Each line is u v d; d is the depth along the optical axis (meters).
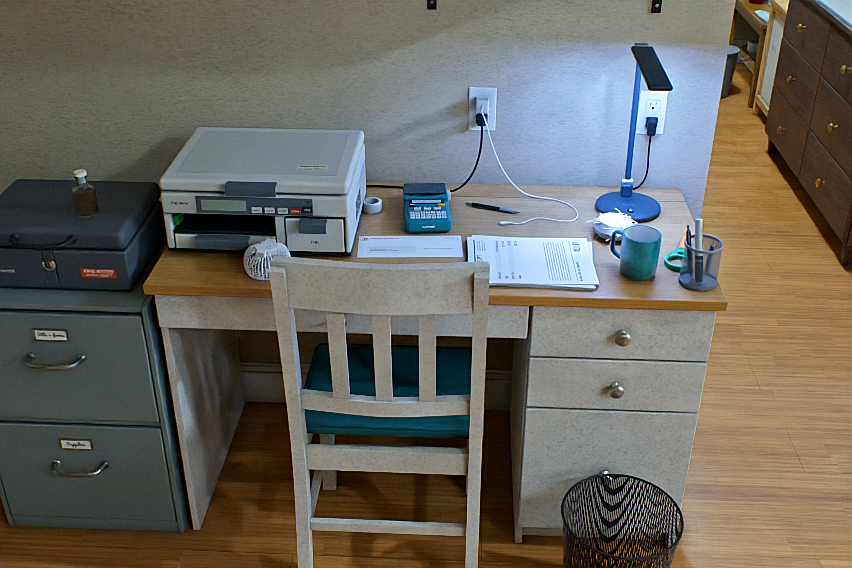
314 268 1.809
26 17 2.405
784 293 3.529
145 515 2.441
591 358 2.136
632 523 2.274
